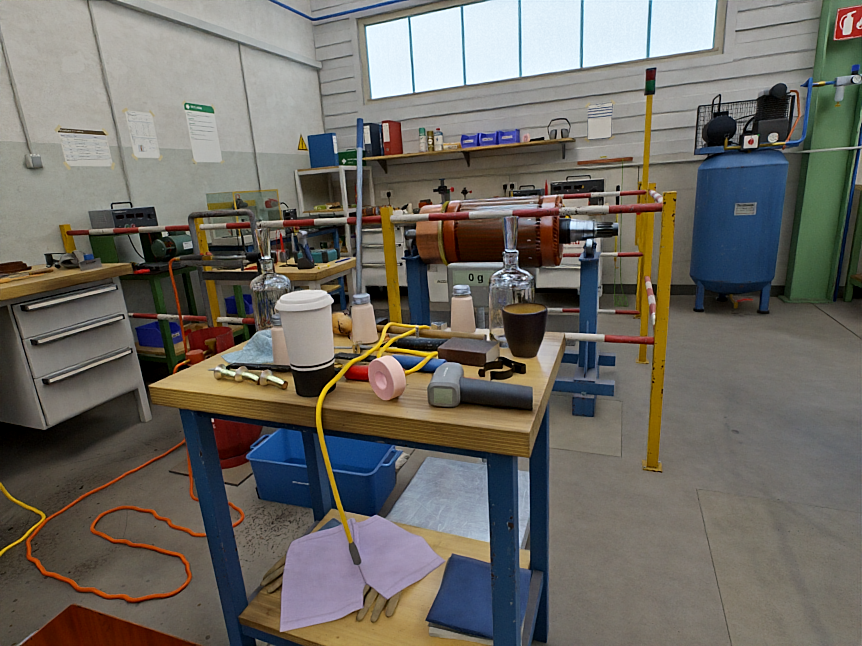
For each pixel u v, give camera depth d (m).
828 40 3.552
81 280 2.248
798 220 3.876
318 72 5.138
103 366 2.396
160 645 1.194
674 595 1.349
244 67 4.175
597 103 4.299
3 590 1.540
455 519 1.594
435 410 0.751
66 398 2.240
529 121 4.527
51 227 2.811
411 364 0.906
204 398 0.889
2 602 1.493
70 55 2.871
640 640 1.228
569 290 4.807
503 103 4.568
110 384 2.432
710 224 3.681
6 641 1.356
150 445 2.394
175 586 1.507
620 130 4.274
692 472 1.882
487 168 4.792
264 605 1.114
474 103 4.664
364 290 4.881
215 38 3.871
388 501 1.839
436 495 1.724
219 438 2.047
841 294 4.005
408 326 1.179
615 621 1.284
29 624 1.406
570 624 1.285
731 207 3.546
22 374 2.124
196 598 1.456
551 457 2.049
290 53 4.641
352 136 5.214
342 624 1.051
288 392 0.858
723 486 1.788
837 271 3.876
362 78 5.037
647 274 2.831
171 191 3.548
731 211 3.552
